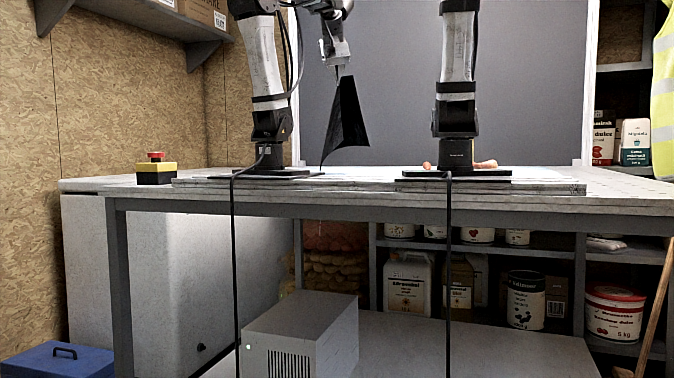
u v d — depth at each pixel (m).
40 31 1.831
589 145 1.610
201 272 1.837
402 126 1.877
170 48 2.588
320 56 1.981
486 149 1.764
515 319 1.926
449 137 0.827
